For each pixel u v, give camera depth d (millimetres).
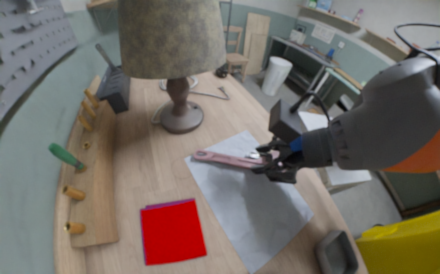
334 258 171
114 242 206
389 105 76
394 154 76
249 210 252
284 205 255
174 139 355
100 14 546
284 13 1563
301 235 215
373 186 1048
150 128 377
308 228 221
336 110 1112
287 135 177
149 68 168
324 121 626
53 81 224
